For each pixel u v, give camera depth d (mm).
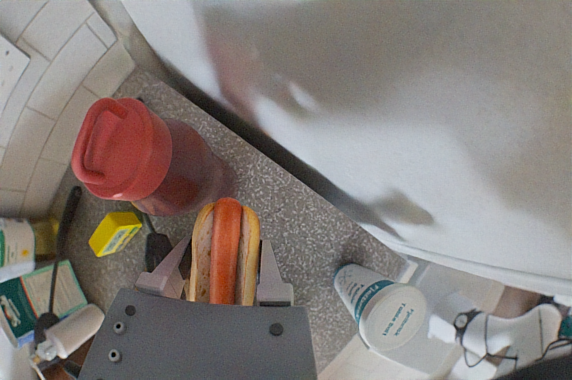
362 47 84
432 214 180
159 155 90
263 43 125
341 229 301
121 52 248
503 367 182
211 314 82
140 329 66
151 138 82
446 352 477
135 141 82
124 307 73
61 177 257
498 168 79
